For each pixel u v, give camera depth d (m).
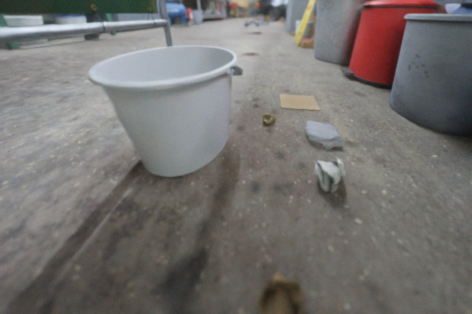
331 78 0.873
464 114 0.442
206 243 0.238
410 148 0.422
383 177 0.344
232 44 1.707
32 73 0.817
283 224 0.262
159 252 0.228
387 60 0.728
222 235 0.247
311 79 0.851
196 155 0.324
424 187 0.326
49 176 0.325
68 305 0.185
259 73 0.913
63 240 0.236
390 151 0.411
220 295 0.195
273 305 0.180
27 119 0.486
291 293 0.194
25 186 0.305
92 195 0.294
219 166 0.357
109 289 0.196
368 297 0.196
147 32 2.403
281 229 0.256
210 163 0.363
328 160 0.380
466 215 0.282
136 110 0.248
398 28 0.677
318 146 0.419
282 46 1.684
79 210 0.272
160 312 0.182
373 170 0.359
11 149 0.383
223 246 0.235
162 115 0.256
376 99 0.666
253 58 1.208
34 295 0.191
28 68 0.881
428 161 0.385
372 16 0.742
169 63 0.456
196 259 0.222
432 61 0.453
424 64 0.472
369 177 0.343
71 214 0.266
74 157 0.367
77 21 1.811
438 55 0.440
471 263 0.226
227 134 0.413
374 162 0.378
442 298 0.197
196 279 0.206
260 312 0.170
